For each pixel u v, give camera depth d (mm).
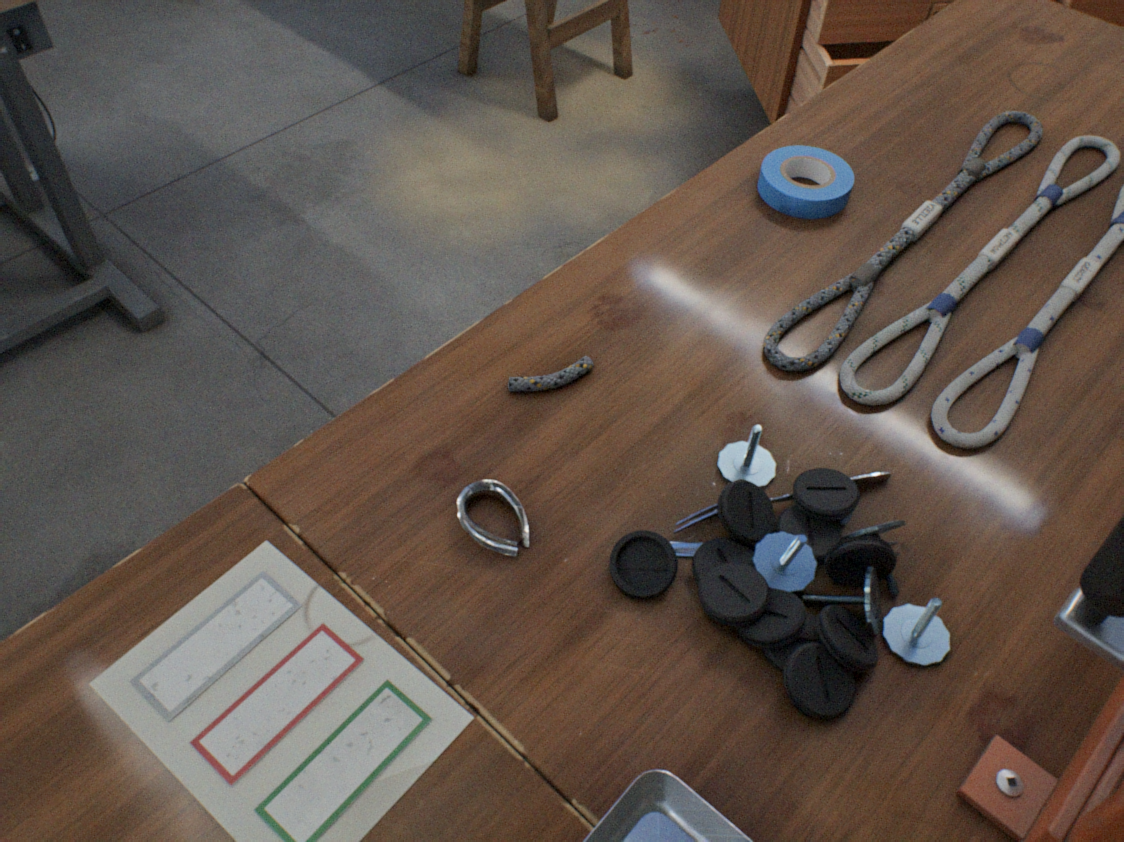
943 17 1027
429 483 609
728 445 631
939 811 485
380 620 547
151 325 1948
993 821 480
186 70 2591
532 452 628
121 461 1733
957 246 777
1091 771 455
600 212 2239
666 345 695
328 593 556
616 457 627
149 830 469
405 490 605
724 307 723
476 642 539
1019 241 783
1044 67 964
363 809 477
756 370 681
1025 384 667
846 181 798
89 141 2368
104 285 1924
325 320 1982
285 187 2269
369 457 622
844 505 578
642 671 530
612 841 462
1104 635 411
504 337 696
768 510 582
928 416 657
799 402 662
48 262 2075
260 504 596
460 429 639
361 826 472
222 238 2142
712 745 504
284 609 546
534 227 2197
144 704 509
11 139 2001
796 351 694
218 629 537
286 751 495
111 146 2357
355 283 2058
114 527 1641
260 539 579
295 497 600
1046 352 701
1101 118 906
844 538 572
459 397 657
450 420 644
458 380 667
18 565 1588
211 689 516
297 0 2859
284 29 2747
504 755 498
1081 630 414
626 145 2418
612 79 2619
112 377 1864
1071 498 615
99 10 2789
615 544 563
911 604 562
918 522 600
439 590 559
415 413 647
